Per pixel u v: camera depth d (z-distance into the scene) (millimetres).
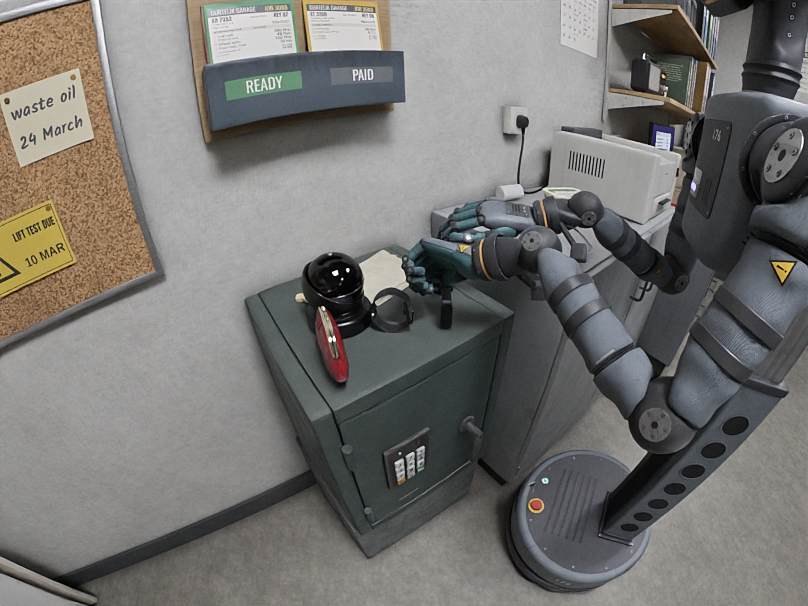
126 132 400
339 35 503
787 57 169
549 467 914
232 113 439
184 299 602
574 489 837
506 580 799
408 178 796
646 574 711
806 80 1050
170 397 663
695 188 347
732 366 197
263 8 407
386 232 834
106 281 472
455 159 850
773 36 169
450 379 579
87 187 387
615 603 663
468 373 607
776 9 153
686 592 618
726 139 248
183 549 843
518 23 732
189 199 527
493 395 719
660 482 521
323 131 621
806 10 136
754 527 701
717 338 210
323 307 454
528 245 401
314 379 488
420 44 629
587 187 926
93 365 515
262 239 655
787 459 862
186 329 630
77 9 244
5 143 264
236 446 845
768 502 752
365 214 775
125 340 548
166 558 801
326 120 612
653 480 552
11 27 195
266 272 694
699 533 764
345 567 863
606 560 639
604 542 683
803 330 270
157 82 392
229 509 926
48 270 386
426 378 535
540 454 1070
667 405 247
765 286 173
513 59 789
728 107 236
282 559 870
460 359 568
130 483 665
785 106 164
